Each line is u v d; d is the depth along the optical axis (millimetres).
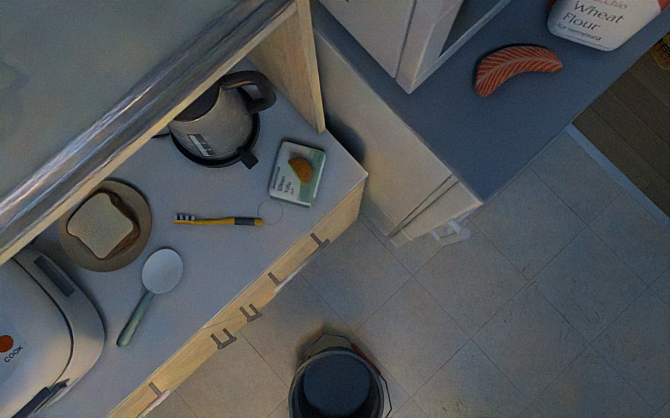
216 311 1006
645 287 1879
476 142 718
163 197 1034
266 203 1032
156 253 1006
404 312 1871
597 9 639
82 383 992
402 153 854
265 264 1017
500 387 1838
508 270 1888
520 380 1841
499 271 1887
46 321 829
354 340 1859
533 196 1920
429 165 781
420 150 762
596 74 729
